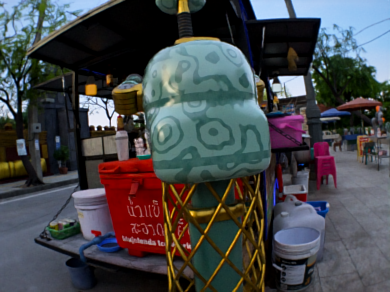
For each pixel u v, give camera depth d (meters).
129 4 1.255
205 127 0.453
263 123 0.482
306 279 1.219
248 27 1.576
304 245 1.193
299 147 1.461
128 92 0.654
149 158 1.306
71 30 1.425
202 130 0.453
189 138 0.453
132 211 1.263
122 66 2.823
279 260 1.302
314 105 4.560
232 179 0.483
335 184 3.645
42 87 2.567
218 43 0.478
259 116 0.480
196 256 0.529
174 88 0.464
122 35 1.596
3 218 3.217
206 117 0.452
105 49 1.826
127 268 1.173
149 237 1.240
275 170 2.772
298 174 3.528
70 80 2.479
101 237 1.337
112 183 1.283
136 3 1.256
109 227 1.647
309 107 4.600
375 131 4.840
